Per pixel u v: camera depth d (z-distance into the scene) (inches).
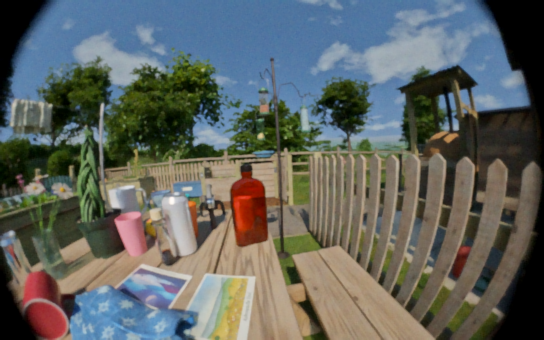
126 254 11.56
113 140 175.78
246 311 7.24
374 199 28.75
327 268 23.94
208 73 615.98
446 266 10.40
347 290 17.84
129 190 16.19
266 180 145.35
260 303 7.93
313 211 65.24
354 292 17.01
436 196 14.15
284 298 8.24
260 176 143.13
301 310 20.62
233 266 11.96
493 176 5.34
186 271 10.82
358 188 34.49
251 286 9.50
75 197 46.64
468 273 6.52
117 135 170.67
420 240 16.30
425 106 298.86
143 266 10.34
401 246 20.23
